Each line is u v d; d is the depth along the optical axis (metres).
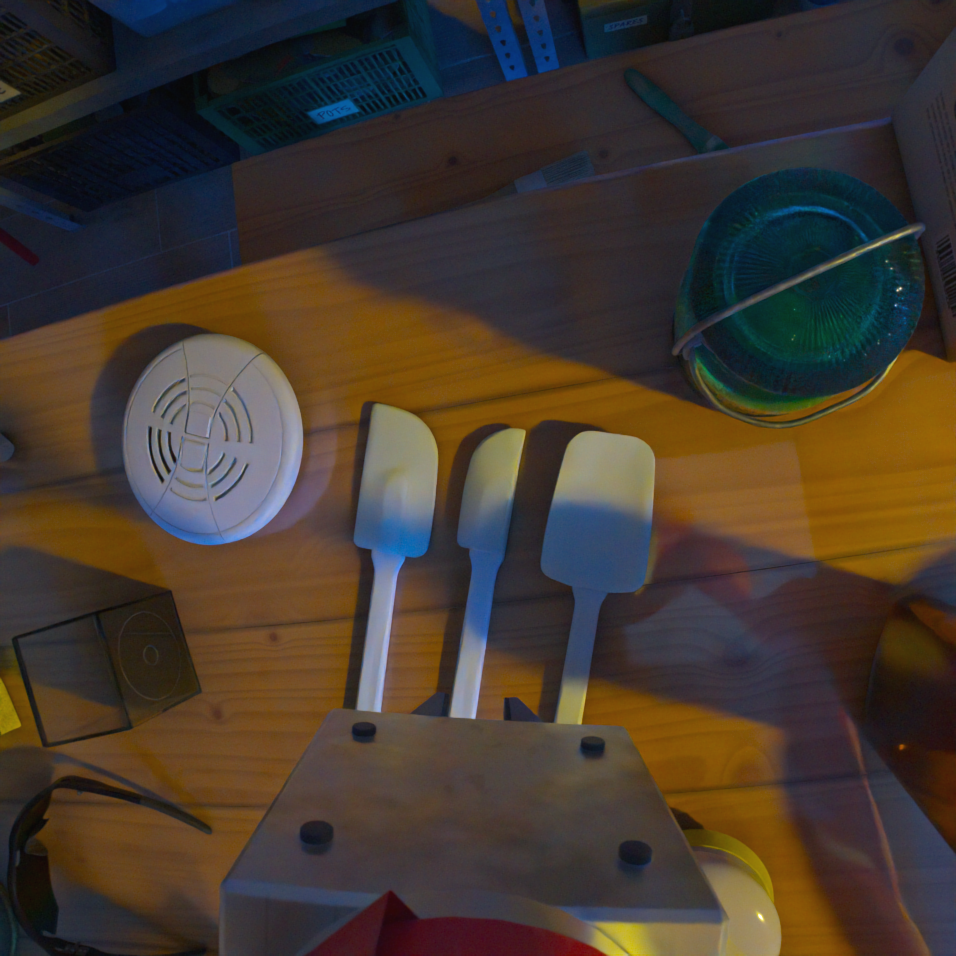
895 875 0.373
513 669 0.425
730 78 0.711
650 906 0.102
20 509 0.514
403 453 0.430
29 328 1.446
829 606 0.382
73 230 1.402
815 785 0.384
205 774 0.478
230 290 0.466
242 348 0.428
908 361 0.370
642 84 0.720
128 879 0.498
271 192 0.838
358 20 1.056
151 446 0.447
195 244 1.341
